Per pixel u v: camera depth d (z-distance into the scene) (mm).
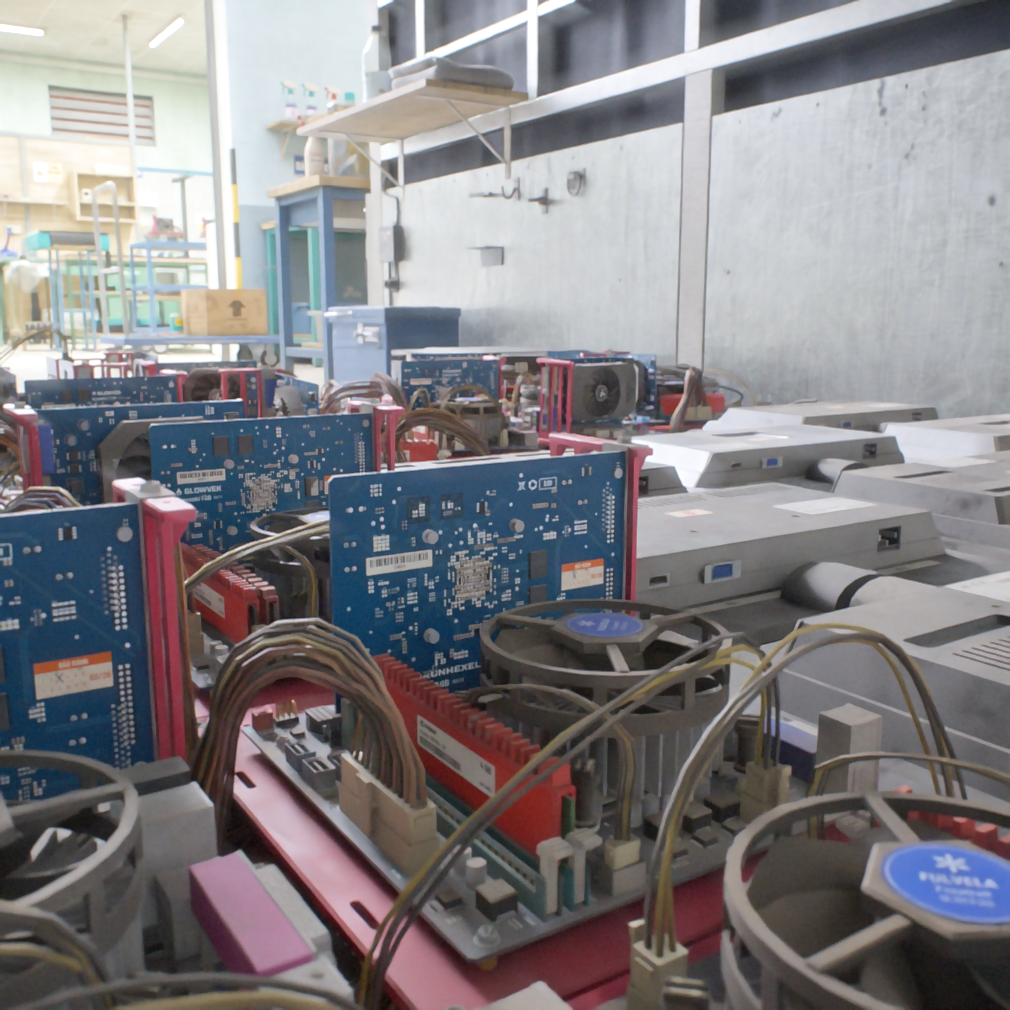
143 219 12540
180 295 8114
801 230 1916
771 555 680
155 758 360
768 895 228
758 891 228
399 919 253
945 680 425
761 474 1138
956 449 1279
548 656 376
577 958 292
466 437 1121
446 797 361
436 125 2932
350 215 3677
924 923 194
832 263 1865
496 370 1509
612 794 358
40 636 334
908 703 347
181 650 394
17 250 9936
